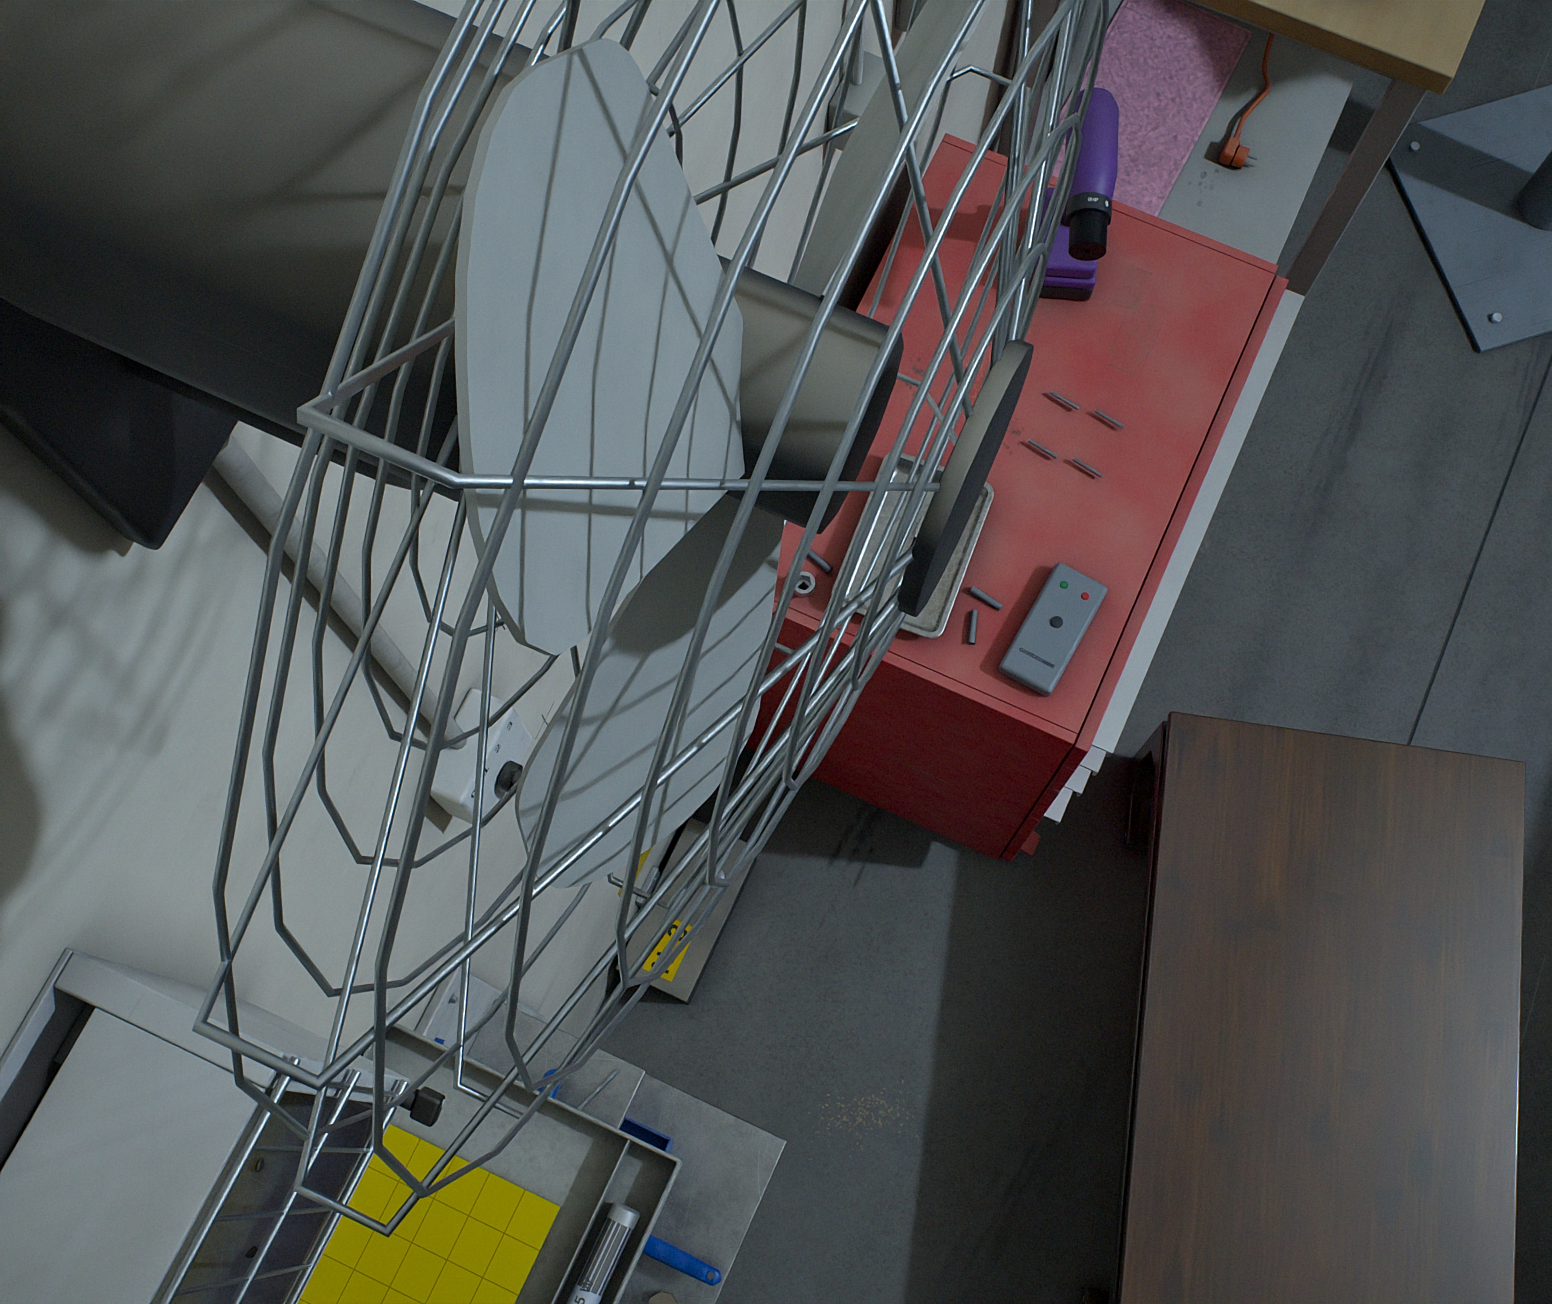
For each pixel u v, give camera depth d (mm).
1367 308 3096
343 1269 1477
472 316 266
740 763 2843
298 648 1004
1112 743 1952
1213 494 2041
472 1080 1525
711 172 1391
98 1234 845
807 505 446
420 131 243
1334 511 2983
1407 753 2540
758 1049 2712
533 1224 1488
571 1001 416
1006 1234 2637
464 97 421
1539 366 3066
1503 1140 2384
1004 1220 2643
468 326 264
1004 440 2036
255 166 416
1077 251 1870
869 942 2761
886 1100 2692
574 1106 1852
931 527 422
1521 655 2912
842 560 1990
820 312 300
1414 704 2885
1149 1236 2343
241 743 275
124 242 431
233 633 915
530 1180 1502
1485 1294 2327
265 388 449
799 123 272
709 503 410
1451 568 2955
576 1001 416
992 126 343
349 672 361
